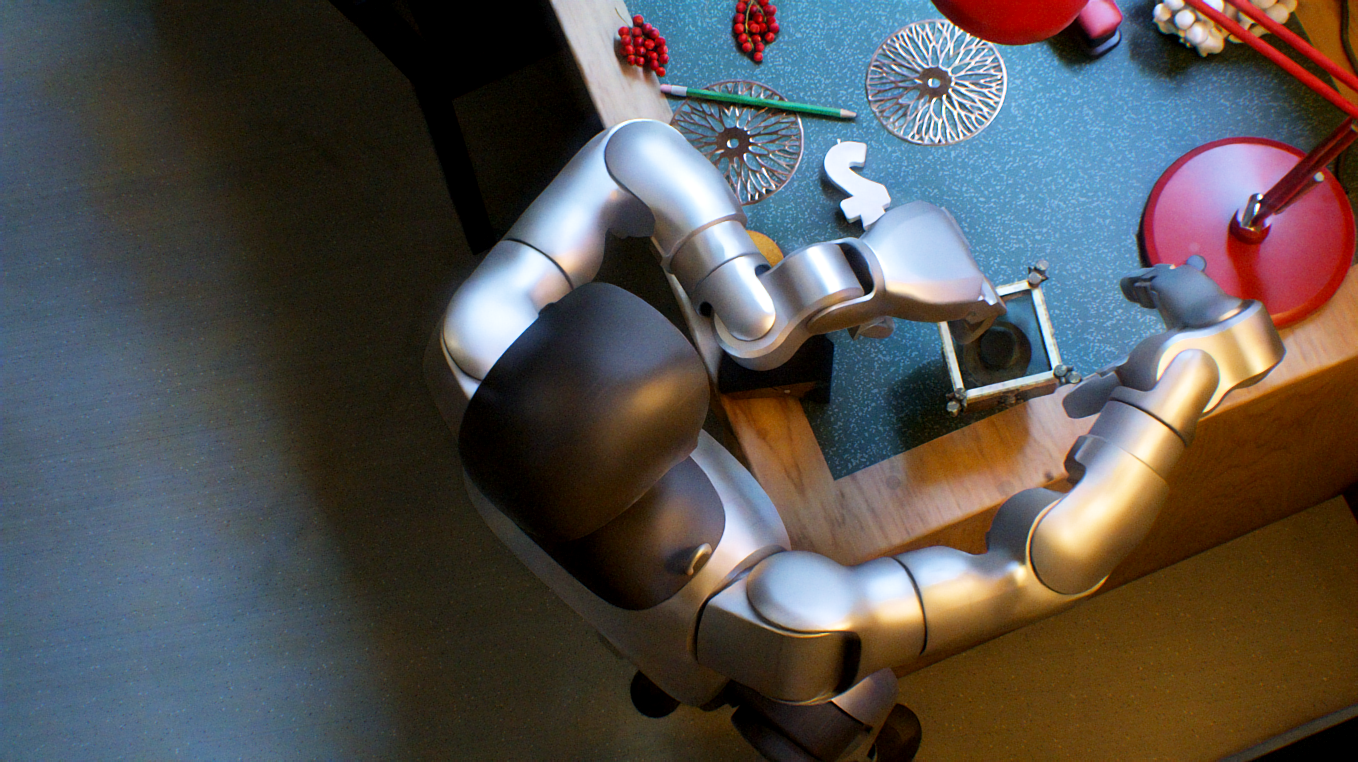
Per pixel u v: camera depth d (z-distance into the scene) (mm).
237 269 2581
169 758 2394
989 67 1728
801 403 1654
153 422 2529
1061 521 1270
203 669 2423
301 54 2666
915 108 1724
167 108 2664
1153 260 1642
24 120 2684
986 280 1436
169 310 2574
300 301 2557
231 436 2511
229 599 2446
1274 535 2326
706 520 1239
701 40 1767
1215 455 1837
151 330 2568
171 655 2433
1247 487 2042
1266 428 1814
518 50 2137
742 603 1226
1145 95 1703
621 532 1218
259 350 2542
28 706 2433
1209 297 1355
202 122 2652
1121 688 2293
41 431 2542
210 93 2664
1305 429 1886
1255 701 2271
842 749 1648
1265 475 2020
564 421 1067
